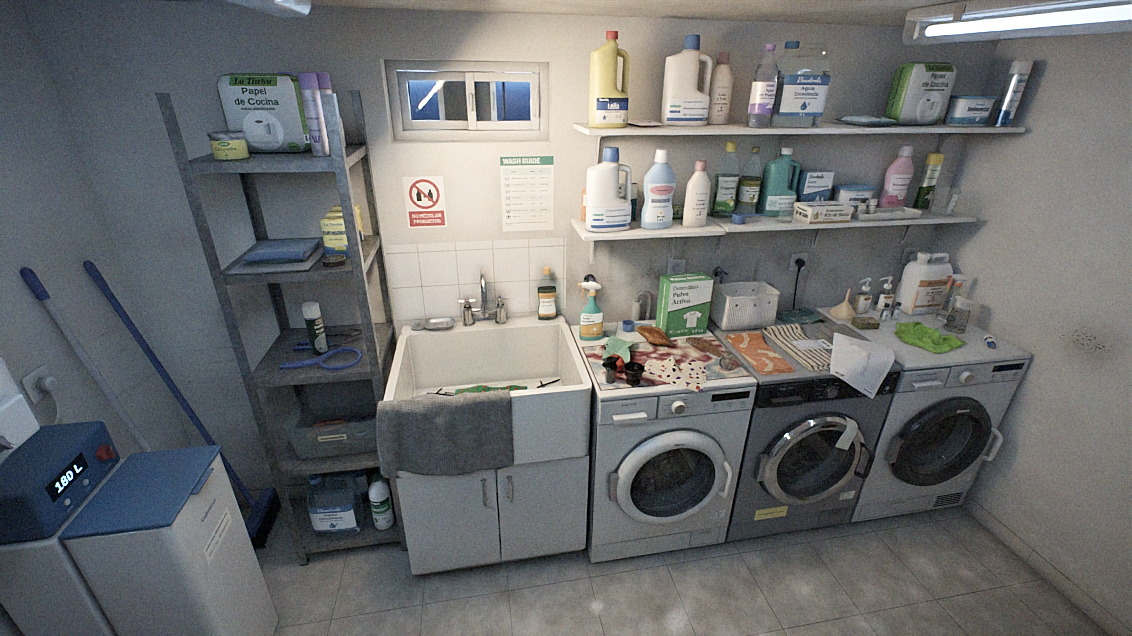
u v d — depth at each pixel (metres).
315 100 1.457
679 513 1.987
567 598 1.951
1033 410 2.061
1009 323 2.132
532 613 1.895
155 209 1.782
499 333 2.124
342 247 1.680
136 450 1.845
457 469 1.736
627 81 1.716
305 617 1.871
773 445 1.956
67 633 1.345
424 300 2.107
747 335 2.093
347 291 2.032
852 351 1.957
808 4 1.446
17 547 1.214
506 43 1.768
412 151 1.858
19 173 1.442
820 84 1.789
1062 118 1.893
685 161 2.066
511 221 2.035
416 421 1.618
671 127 1.797
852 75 2.044
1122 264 1.746
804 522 2.221
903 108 1.946
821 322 2.268
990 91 2.146
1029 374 2.067
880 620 1.887
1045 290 1.988
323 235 1.657
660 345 2.055
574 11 1.672
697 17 1.791
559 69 1.834
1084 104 1.823
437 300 2.118
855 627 1.862
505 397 1.661
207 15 1.583
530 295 2.187
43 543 1.224
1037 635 1.843
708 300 2.090
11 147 1.422
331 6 1.628
